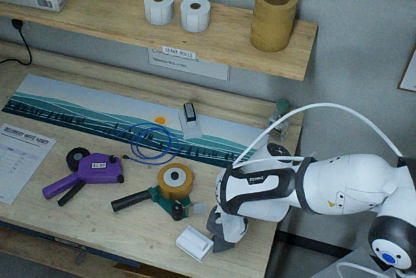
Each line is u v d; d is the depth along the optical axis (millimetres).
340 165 935
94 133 1819
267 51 1422
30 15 1520
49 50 1986
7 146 1785
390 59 1542
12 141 1799
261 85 1786
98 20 1507
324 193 957
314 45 1587
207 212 1627
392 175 906
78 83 1975
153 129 1825
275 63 1397
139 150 1778
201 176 1712
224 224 1359
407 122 1712
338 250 2454
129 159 1754
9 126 1841
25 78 1986
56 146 1787
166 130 1816
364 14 1453
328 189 946
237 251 1545
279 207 1179
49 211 1628
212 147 1783
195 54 1425
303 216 2330
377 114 1725
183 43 1446
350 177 904
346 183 910
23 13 1526
